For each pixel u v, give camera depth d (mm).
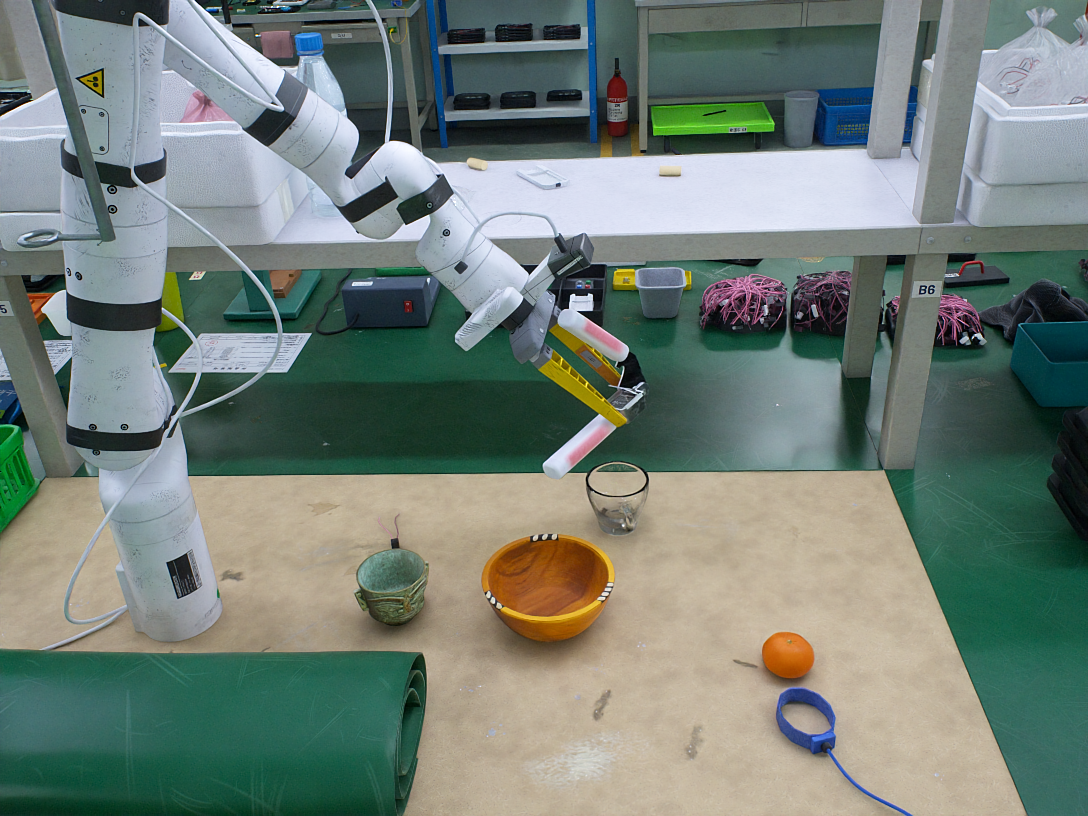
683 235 1236
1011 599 1168
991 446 1437
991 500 1329
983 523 1289
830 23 4857
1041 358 1509
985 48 5454
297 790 932
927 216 1217
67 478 1488
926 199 1206
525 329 1095
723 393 1601
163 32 835
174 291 1879
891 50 1370
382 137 5724
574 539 1208
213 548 1326
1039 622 1134
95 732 979
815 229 1224
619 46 5553
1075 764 971
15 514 1400
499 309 1046
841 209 1279
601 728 1036
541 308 1131
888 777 969
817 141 5245
